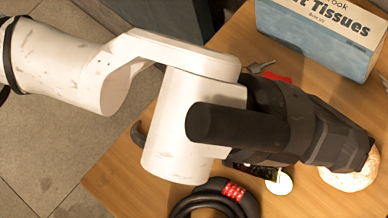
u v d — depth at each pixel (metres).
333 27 0.920
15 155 1.847
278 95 0.553
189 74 0.503
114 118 1.843
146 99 1.850
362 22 0.915
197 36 1.351
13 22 0.566
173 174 0.514
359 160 0.608
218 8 1.686
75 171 1.796
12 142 1.866
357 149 0.597
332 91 1.001
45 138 1.853
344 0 0.936
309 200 0.938
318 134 0.590
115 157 1.016
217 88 0.506
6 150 1.859
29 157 1.837
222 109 0.479
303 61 1.031
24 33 0.556
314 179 0.949
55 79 0.544
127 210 0.978
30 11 2.050
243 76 0.565
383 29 0.906
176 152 0.511
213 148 0.523
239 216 0.918
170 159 0.513
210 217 0.952
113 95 0.559
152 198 0.979
